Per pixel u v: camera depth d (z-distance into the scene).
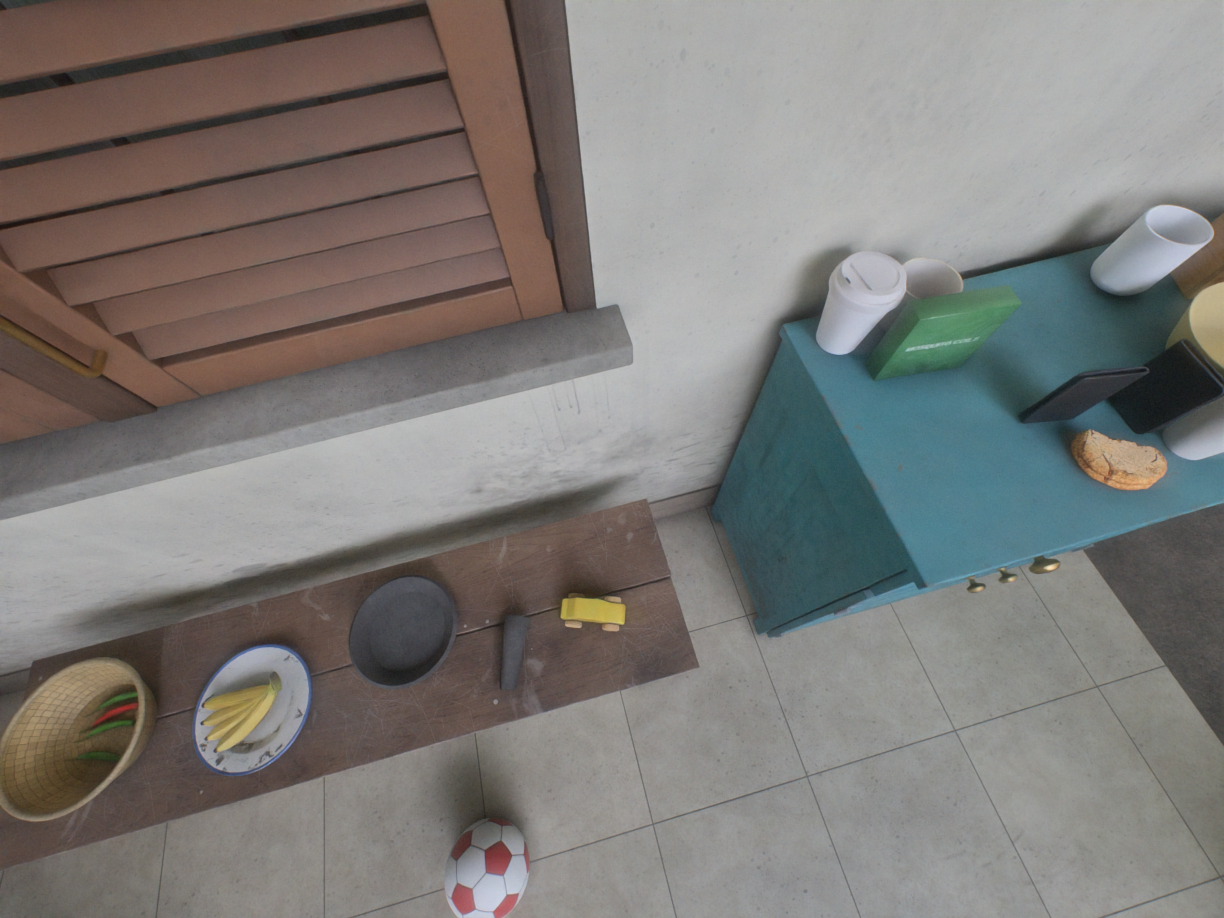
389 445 0.794
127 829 0.844
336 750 0.880
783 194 0.554
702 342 0.765
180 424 0.594
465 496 1.032
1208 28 0.507
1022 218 0.699
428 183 0.448
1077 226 0.749
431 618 0.950
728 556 1.444
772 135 0.487
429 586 0.959
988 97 0.512
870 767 1.198
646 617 0.951
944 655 1.297
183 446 0.580
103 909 1.158
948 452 0.627
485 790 1.221
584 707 1.290
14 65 0.318
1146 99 0.568
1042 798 1.153
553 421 0.858
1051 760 1.184
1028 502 0.592
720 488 1.334
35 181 0.383
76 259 0.428
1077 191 0.678
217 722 0.873
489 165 0.446
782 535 0.979
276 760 0.878
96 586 0.963
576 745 1.253
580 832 1.173
